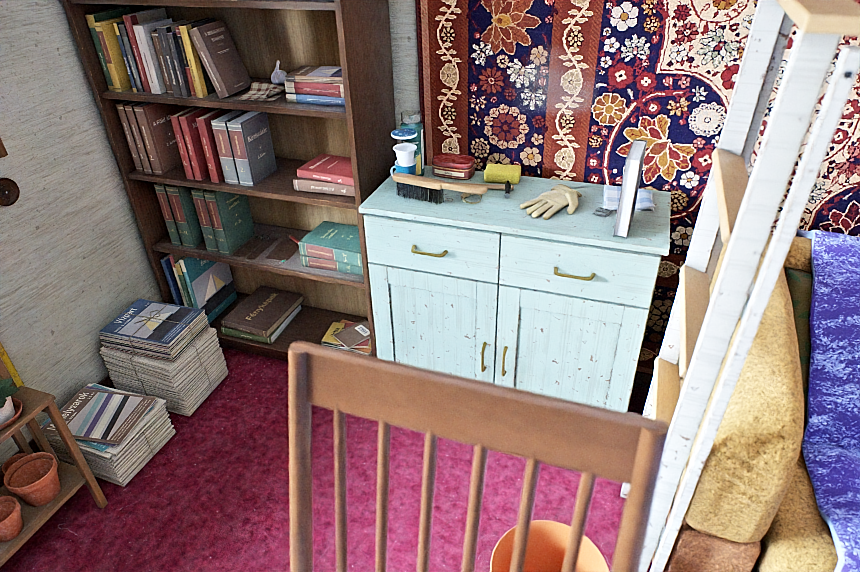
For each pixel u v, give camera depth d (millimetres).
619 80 1608
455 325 1761
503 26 1637
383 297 1792
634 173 1366
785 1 786
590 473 671
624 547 677
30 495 1588
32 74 1714
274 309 2359
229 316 2328
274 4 1529
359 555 1631
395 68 1828
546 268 1543
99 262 2044
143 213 2136
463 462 1887
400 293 1768
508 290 1621
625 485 1727
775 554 1169
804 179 749
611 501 1750
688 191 1712
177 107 2039
